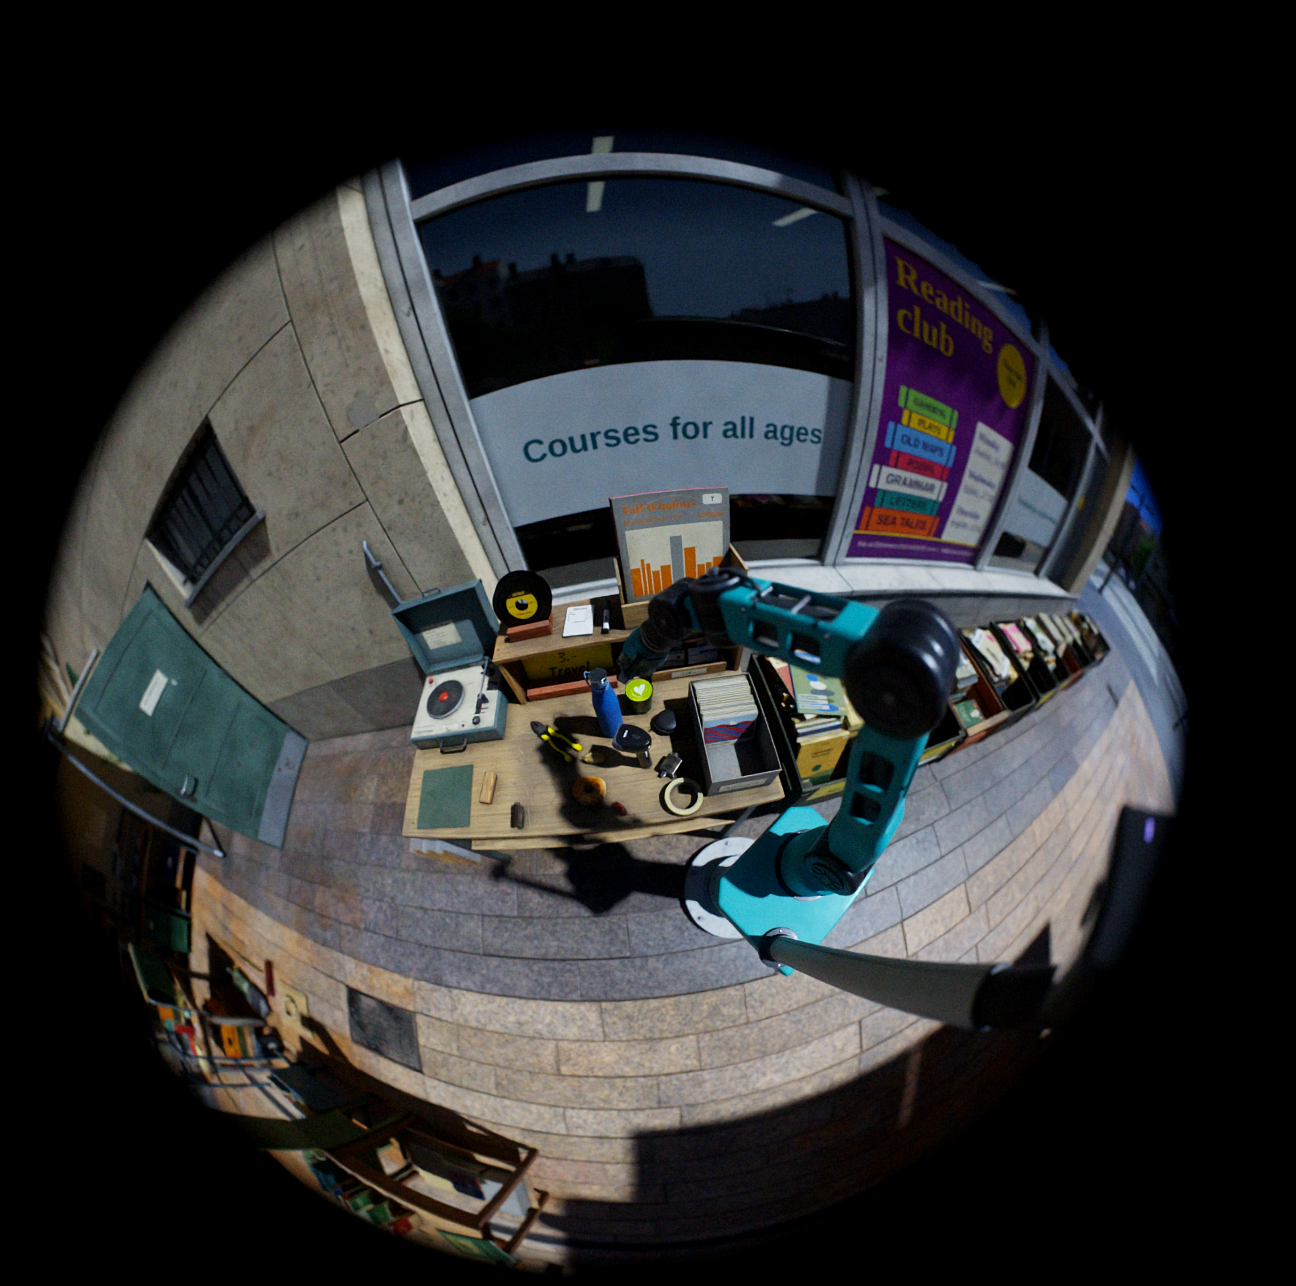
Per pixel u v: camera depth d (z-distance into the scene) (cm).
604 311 213.7
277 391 36.6
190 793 85.5
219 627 103.7
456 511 109.3
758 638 34.9
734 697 87.4
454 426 87.6
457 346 134.4
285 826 170.6
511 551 139.1
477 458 100.7
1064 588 116.3
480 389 186.9
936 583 138.5
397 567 114.5
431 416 81.7
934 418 70.8
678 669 104.0
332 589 113.9
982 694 94.6
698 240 114.0
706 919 119.5
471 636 112.7
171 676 79.5
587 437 104.0
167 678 75.7
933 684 16.0
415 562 114.7
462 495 112.5
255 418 39.0
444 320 53.8
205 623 96.4
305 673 153.7
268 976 89.9
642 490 125.3
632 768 92.0
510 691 115.1
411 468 83.1
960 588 134.0
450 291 99.0
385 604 128.3
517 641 94.0
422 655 114.0
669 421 99.7
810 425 94.9
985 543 123.1
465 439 93.1
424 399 75.2
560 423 97.9
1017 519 96.0
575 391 87.6
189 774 88.1
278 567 94.3
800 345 227.5
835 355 226.4
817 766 103.0
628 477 120.0
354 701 183.4
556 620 96.8
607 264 154.6
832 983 23.9
